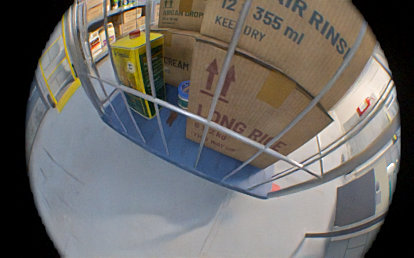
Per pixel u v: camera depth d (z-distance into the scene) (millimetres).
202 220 424
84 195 295
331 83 61
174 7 248
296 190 242
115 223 309
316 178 190
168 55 380
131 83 272
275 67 146
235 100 219
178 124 413
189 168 355
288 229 452
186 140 392
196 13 270
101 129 477
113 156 442
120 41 194
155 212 394
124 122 366
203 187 492
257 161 369
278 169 617
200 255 344
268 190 372
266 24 107
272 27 107
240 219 453
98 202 318
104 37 570
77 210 232
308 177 641
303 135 219
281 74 146
